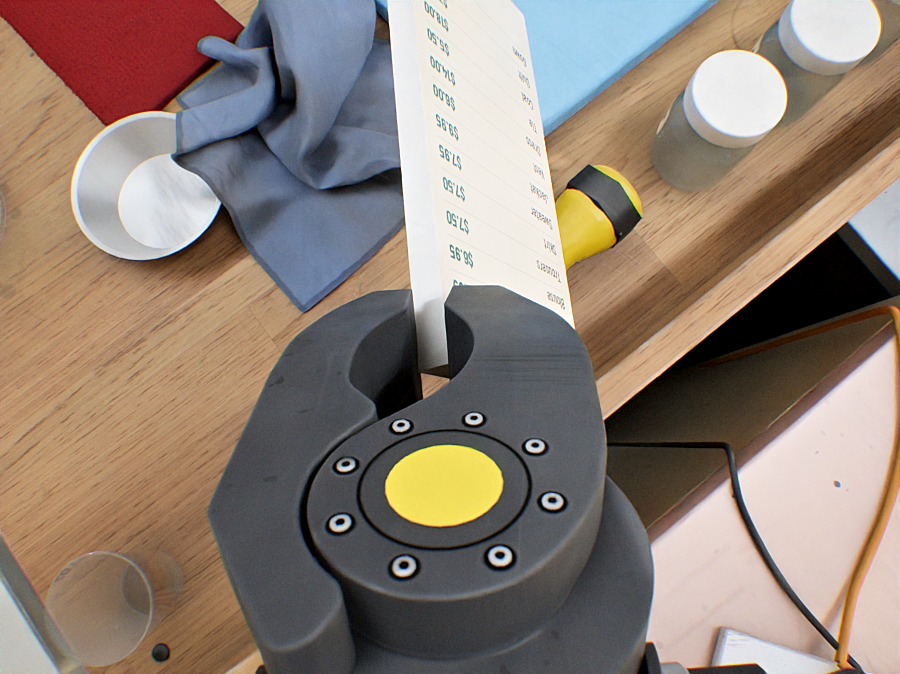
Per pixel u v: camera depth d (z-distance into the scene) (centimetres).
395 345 16.0
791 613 44.8
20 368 44.1
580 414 10.9
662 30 45.5
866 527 45.7
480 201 22.9
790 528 45.8
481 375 12.2
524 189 26.4
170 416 43.4
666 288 44.7
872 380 47.5
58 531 42.2
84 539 42.1
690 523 45.9
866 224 60.0
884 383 47.5
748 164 46.2
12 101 47.5
